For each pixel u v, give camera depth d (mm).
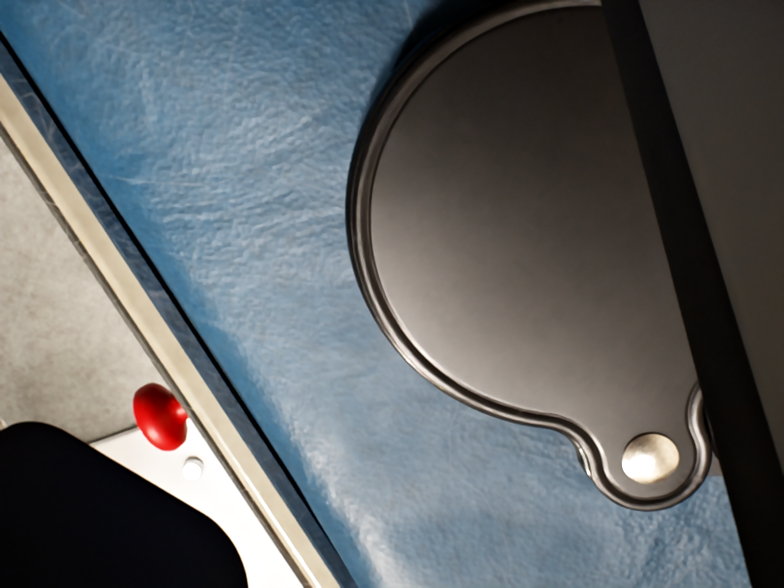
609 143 181
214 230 201
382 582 222
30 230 1017
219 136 195
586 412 194
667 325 189
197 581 80
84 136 202
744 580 214
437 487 214
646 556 214
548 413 195
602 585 217
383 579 222
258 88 191
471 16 177
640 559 215
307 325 205
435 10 186
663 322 189
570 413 195
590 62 177
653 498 199
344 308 203
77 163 214
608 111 179
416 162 183
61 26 192
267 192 198
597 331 190
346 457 214
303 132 193
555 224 185
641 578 216
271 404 214
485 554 217
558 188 183
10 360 1055
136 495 80
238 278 204
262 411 217
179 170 199
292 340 207
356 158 185
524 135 181
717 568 214
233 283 204
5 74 209
